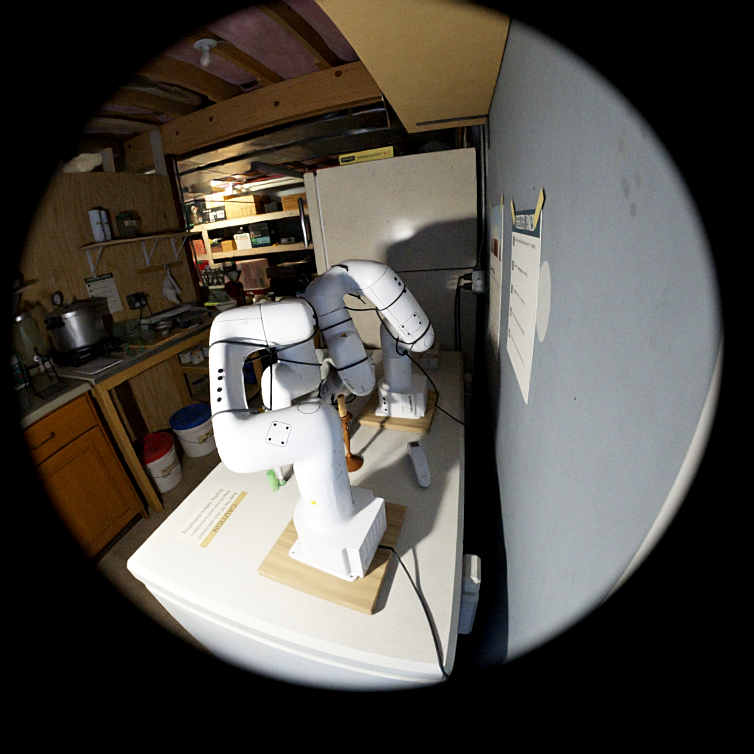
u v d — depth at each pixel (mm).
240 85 2051
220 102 1968
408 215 1220
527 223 438
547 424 346
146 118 2152
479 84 636
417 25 400
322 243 1361
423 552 505
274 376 593
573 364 268
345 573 453
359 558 437
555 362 323
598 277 214
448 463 702
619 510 167
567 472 269
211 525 587
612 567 158
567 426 278
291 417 416
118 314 1948
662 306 137
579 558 215
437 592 436
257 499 650
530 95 363
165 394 2320
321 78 1759
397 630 389
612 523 173
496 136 729
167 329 1802
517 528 470
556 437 310
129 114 1995
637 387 161
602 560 175
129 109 1849
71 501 1139
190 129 2096
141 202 2068
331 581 454
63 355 1441
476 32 416
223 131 2041
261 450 393
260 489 677
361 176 1213
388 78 590
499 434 758
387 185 1199
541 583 304
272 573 471
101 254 1813
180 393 2431
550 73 268
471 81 619
